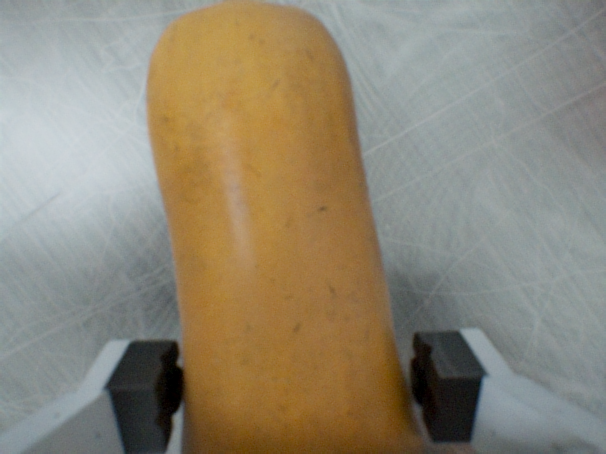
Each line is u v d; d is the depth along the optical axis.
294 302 0.074
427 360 0.087
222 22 0.075
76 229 0.119
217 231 0.075
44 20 0.113
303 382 0.074
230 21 0.075
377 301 0.084
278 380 0.074
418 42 0.121
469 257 0.128
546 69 0.124
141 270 0.121
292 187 0.075
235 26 0.075
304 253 0.075
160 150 0.081
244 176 0.073
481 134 0.125
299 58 0.077
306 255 0.075
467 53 0.122
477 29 0.122
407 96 0.122
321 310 0.075
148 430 0.079
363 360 0.079
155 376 0.078
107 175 0.118
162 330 0.123
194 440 0.081
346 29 0.119
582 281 0.131
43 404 0.122
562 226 0.129
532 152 0.126
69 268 0.119
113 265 0.120
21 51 0.114
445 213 0.126
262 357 0.074
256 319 0.074
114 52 0.115
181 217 0.079
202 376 0.079
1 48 0.113
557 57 0.124
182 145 0.076
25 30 0.113
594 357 0.133
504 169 0.126
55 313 0.120
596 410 0.135
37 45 0.114
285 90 0.075
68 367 0.122
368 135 0.122
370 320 0.082
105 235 0.119
